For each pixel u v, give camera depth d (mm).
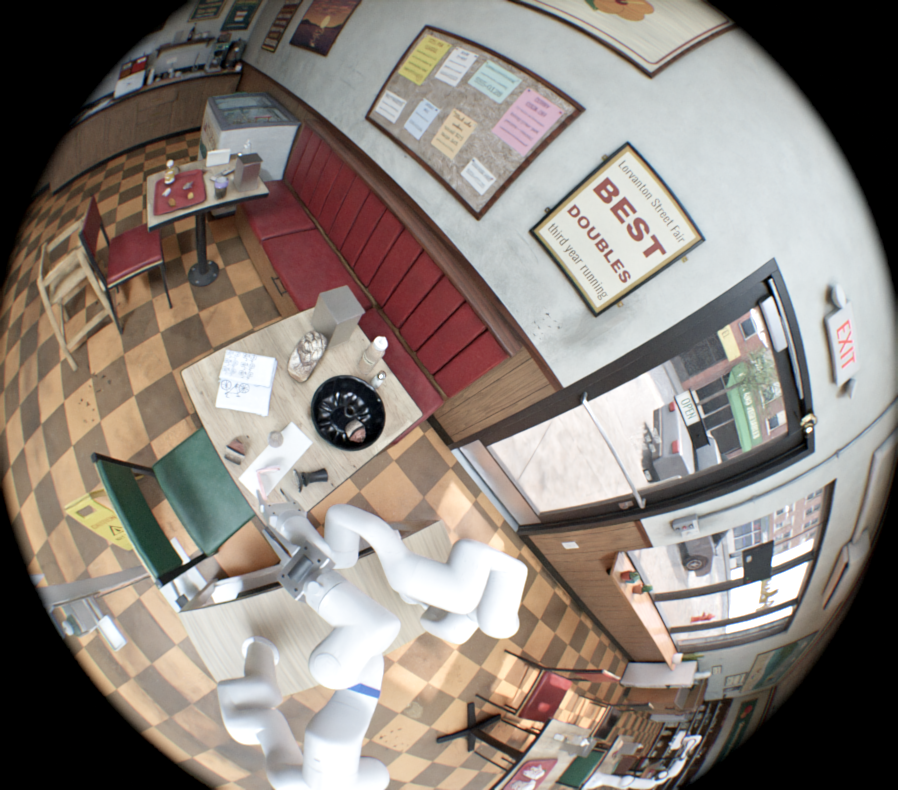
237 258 1591
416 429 1929
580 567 1765
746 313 633
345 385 922
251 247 1494
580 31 375
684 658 1302
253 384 763
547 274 1063
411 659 1190
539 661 1568
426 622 588
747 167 343
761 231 428
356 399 956
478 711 1133
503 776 404
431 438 1967
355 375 1000
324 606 294
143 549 327
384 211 1270
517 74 637
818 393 405
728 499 866
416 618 826
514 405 1482
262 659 407
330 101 1132
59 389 456
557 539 1771
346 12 600
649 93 429
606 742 1195
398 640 749
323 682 202
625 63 392
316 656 228
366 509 1512
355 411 858
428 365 1546
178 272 1263
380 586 823
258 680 300
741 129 264
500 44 571
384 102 982
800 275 358
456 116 876
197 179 821
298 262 1371
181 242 1315
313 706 740
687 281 725
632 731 1405
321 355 952
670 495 1154
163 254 1083
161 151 1220
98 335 760
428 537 1006
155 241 832
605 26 296
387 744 745
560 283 1048
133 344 954
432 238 1258
